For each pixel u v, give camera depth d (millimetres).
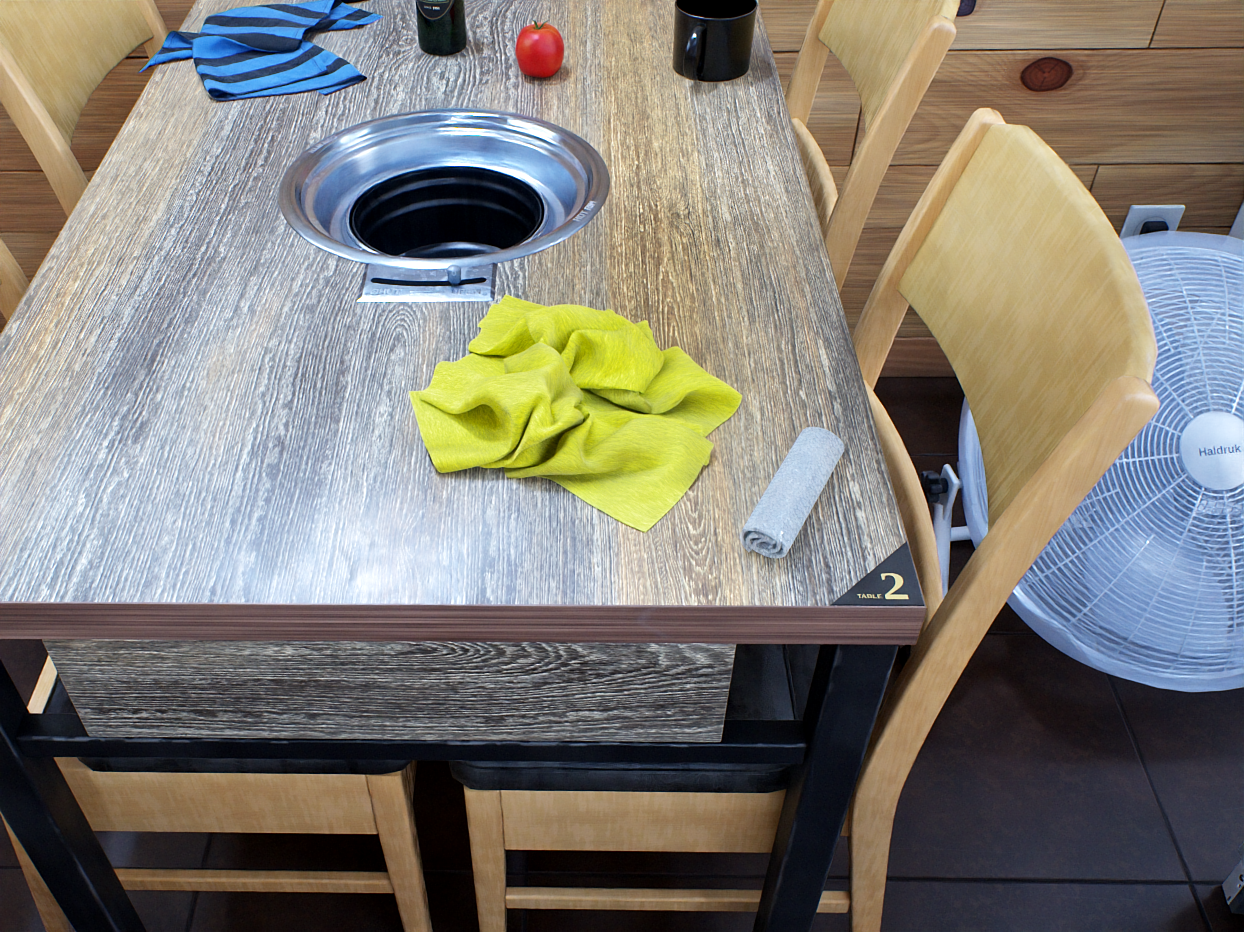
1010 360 979
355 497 891
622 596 815
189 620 831
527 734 928
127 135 1316
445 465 899
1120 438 791
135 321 1061
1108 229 901
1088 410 800
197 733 938
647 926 1417
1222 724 1606
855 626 818
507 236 1346
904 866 1466
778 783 1091
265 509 884
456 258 1117
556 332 971
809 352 1008
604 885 1456
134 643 860
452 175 1325
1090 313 877
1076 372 870
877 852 1174
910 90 1239
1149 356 792
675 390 949
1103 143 1833
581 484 895
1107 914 1416
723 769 1085
